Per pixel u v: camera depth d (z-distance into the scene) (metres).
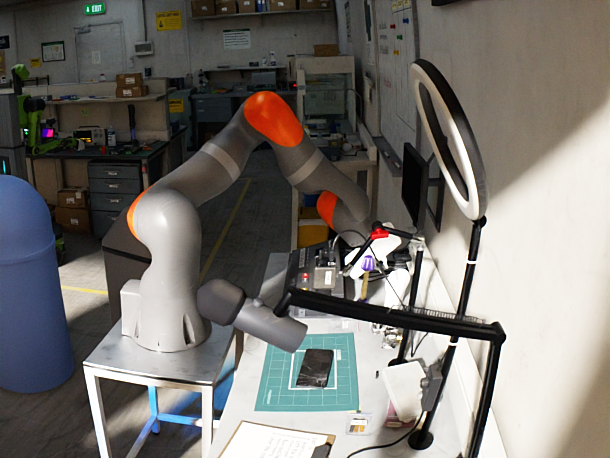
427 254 1.323
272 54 6.914
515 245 0.683
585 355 0.352
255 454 0.760
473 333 0.424
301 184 1.360
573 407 0.338
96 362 1.206
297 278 1.380
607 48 0.375
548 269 0.526
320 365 1.015
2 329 1.981
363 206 1.298
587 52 0.431
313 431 0.797
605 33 0.377
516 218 0.694
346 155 3.021
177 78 7.383
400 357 0.925
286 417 0.864
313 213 3.177
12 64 8.802
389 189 2.380
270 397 0.944
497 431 0.523
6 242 1.938
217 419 1.756
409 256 1.414
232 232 3.994
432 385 0.628
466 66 1.039
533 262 0.589
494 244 0.800
